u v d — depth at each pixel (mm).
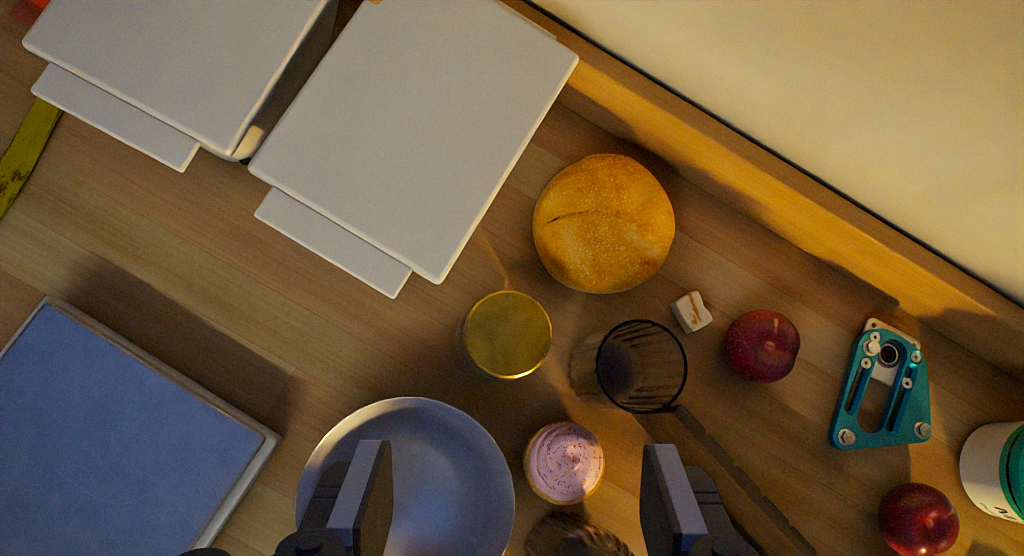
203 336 585
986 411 682
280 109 576
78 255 579
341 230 479
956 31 408
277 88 526
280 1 491
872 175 562
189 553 140
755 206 646
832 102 511
